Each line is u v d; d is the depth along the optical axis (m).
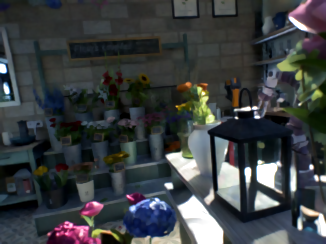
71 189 2.292
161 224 0.602
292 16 0.289
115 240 0.891
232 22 3.000
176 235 1.826
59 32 2.591
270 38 2.788
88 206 0.887
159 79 2.903
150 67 2.856
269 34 2.629
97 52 2.631
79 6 2.597
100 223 2.119
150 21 2.783
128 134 2.337
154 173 2.452
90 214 0.868
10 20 2.475
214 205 0.568
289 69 0.297
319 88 0.309
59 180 2.130
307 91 0.290
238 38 3.048
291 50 2.402
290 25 2.312
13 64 2.519
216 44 2.995
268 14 2.967
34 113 2.654
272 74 0.874
